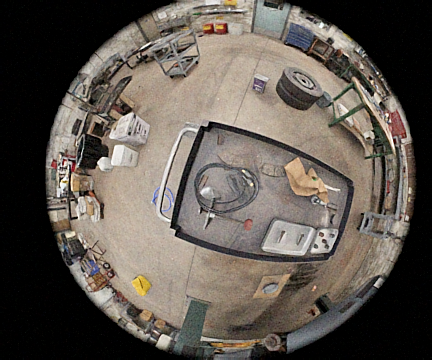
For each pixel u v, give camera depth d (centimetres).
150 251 116.4
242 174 38.9
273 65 131.2
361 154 122.9
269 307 109.1
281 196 39.3
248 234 38.6
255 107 125.4
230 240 38.5
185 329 42.3
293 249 37.4
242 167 39.0
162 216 36.7
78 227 113.6
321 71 134.0
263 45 137.0
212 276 114.9
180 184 35.7
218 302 111.3
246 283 114.0
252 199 39.3
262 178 39.6
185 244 117.5
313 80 89.7
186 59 111.9
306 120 124.9
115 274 109.2
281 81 104.8
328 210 38.7
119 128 82.9
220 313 108.7
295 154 40.0
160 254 116.3
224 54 133.1
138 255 115.5
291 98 109.9
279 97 126.6
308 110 125.9
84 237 112.6
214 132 40.5
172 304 109.0
